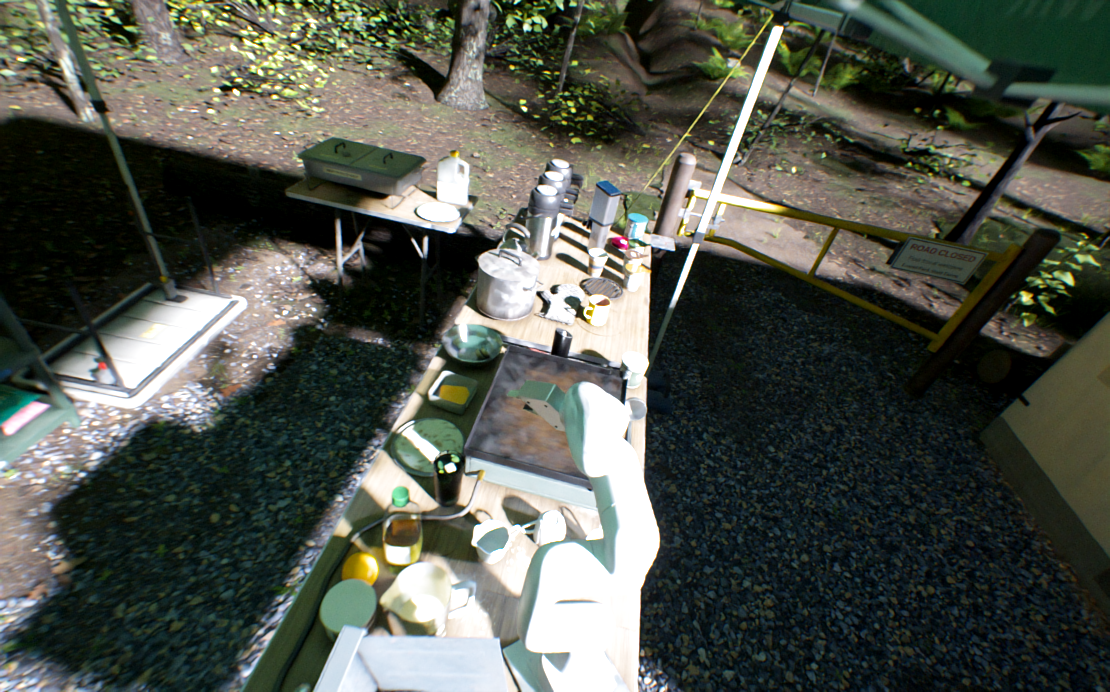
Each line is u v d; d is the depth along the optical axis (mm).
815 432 2841
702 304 3789
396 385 2670
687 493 2385
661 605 1949
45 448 2092
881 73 9471
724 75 8036
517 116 6626
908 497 2565
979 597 2180
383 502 1300
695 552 2153
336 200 2611
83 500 1947
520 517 1323
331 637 1015
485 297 1930
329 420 2423
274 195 3650
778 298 4038
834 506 2433
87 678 1523
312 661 1004
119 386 2287
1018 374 3326
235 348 2714
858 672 1855
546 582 722
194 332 2731
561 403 925
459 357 1780
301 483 2130
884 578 2181
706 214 2189
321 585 1119
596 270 2343
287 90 5314
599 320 2037
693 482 2443
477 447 1328
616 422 844
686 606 1958
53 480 1981
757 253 2909
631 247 2472
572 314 2058
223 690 1544
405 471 1383
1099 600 2176
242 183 3673
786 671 1822
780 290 4130
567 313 2053
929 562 2274
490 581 1180
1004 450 2796
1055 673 1962
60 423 2092
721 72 8037
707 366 3177
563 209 2301
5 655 1536
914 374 3233
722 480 2479
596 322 2043
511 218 4465
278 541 1932
